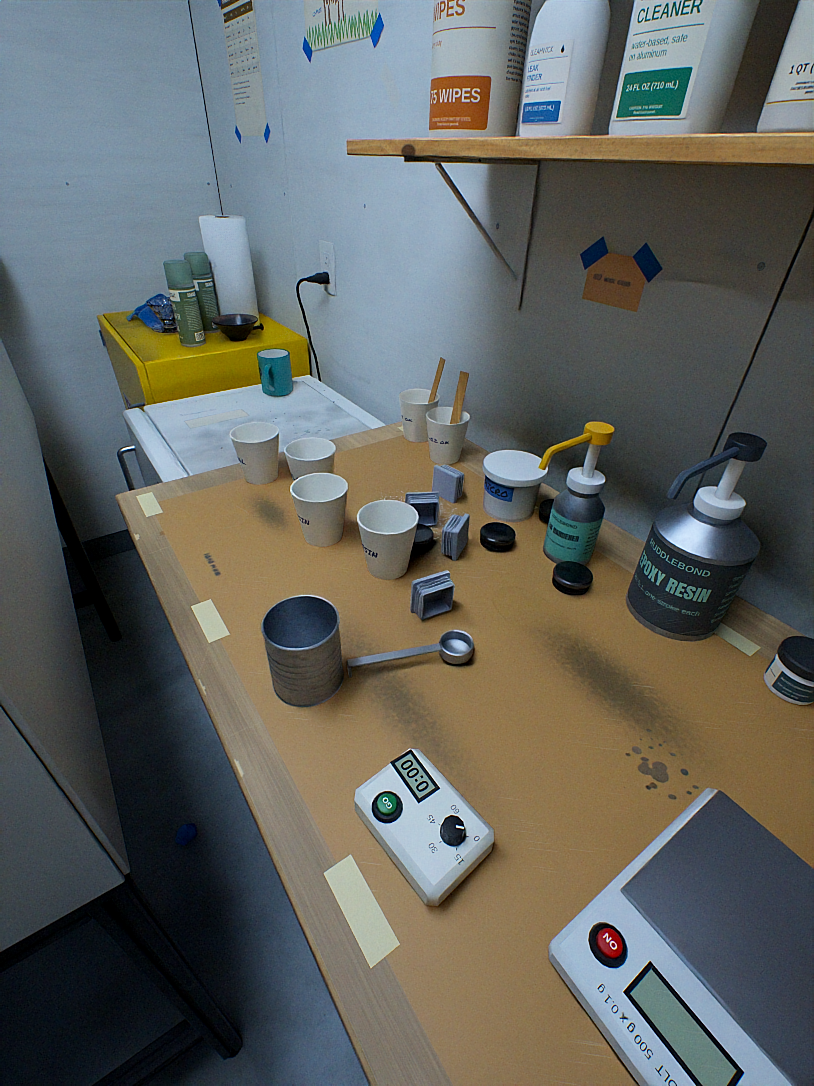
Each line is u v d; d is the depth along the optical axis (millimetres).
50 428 1771
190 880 1185
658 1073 295
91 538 2041
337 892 386
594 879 397
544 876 398
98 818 448
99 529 2040
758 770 472
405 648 580
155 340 1432
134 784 1361
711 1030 310
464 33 543
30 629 458
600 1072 313
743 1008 315
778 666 531
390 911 378
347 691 532
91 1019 992
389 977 347
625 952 337
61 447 1819
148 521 768
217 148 1598
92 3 1341
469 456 959
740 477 627
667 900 360
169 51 1468
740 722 513
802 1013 314
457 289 926
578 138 410
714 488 557
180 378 1342
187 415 1225
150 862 1213
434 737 492
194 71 1519
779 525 608
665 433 688
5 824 377
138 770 1392
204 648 574
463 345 960
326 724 500
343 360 1365
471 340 938
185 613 617
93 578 1597
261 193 1448
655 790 455
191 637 586
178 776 1381
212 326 1496
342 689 534
